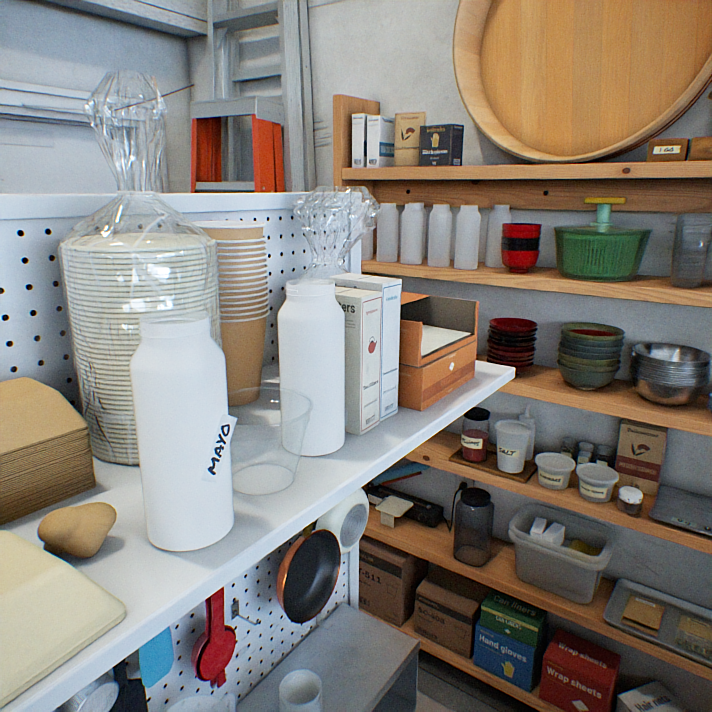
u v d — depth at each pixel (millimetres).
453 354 734
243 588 896
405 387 689
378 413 643
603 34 1620
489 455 2032
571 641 2032
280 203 817
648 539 1898
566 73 1690
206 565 409
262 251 663
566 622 2136
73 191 2343
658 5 1538
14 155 2150
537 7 1704
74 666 326
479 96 1798
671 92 1554
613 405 1634
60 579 340
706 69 1389
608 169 1510
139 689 716
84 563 412
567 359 1707
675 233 1662
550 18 1689
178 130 2615
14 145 2145
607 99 1642
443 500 2331
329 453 578
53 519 407
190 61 2596
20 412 463
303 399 553
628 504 1687
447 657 2194
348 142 1988
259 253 663
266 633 963
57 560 349
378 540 2361
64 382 607
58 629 330
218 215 736
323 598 960
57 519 407
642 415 1596
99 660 336
